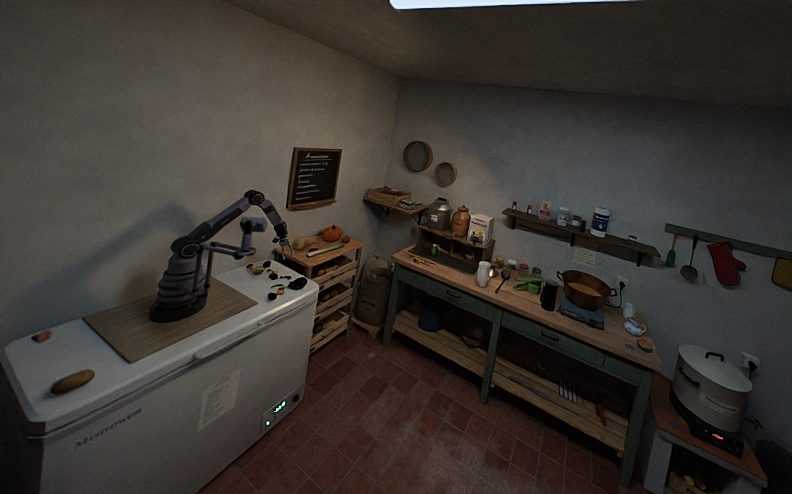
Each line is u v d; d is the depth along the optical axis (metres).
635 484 1.729
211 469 1.385
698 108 2.055
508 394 2.200
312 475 1.512
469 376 2.306
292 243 2.143
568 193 2.406
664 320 2.108
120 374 1.070
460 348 2.350
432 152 2.966
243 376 1.450
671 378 2.082
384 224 3.202
